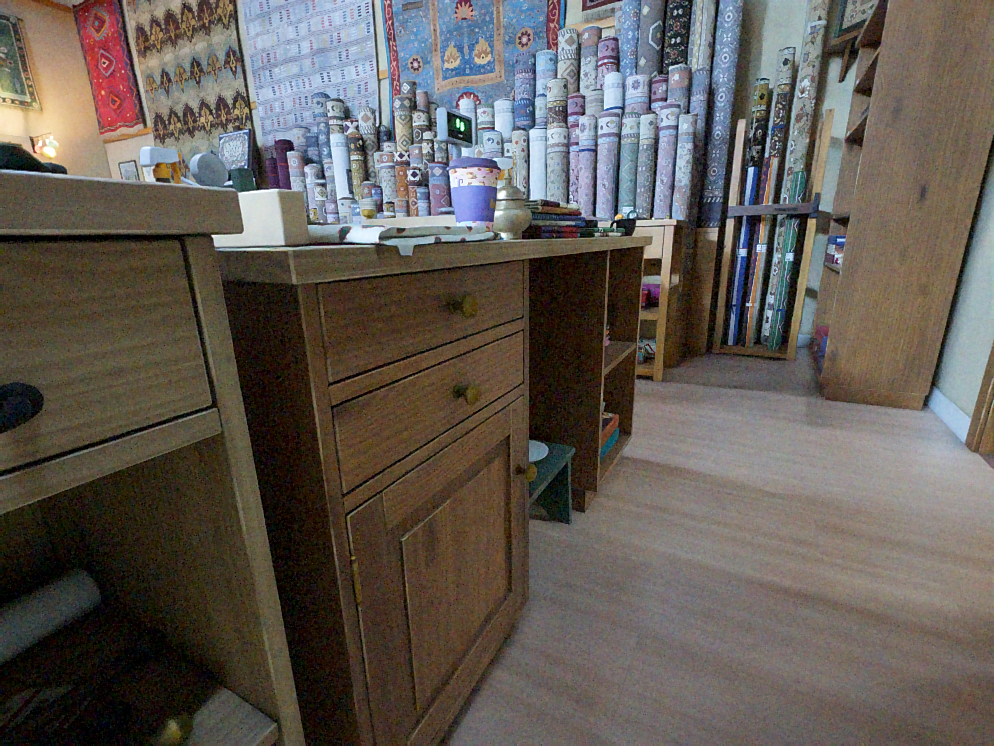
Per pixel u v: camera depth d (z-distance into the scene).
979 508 1.438
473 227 0.625
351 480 0.493
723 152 3.053
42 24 6.417
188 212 0.295
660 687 0.893
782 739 0.796
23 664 0.495
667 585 1.152
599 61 3.211
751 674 0.915
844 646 0.972
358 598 0.516
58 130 6.686
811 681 0.898
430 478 0.622
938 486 1.566
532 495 1.113
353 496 0.498
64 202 0.242
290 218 0.432
